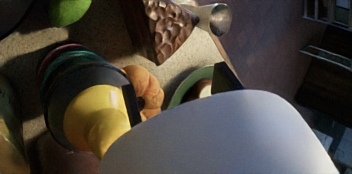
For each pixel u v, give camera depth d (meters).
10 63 0.196
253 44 2.117
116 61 0.292
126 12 0.257
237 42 1.936
